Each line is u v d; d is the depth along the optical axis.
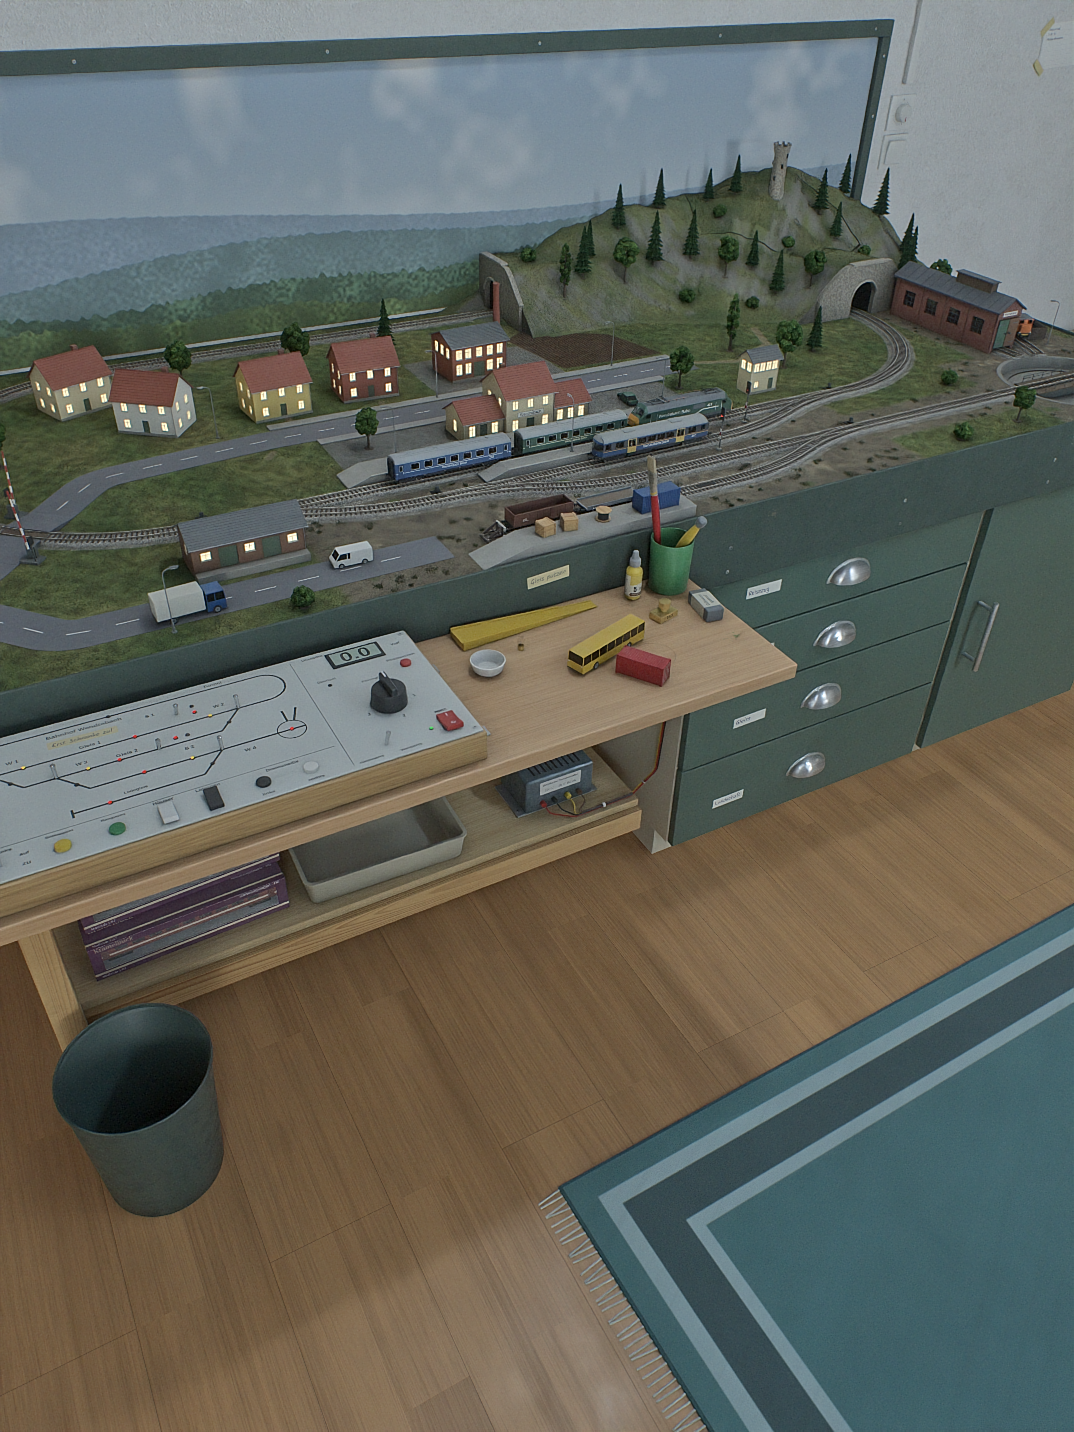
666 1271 1.604
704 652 1.549
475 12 2.179
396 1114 1.802
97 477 1.770
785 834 2.353
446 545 1.617
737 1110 1.816
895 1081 1.867
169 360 2.051
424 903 2.003
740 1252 1.628
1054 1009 1.995
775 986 2.028
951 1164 1.748
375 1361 1.503
